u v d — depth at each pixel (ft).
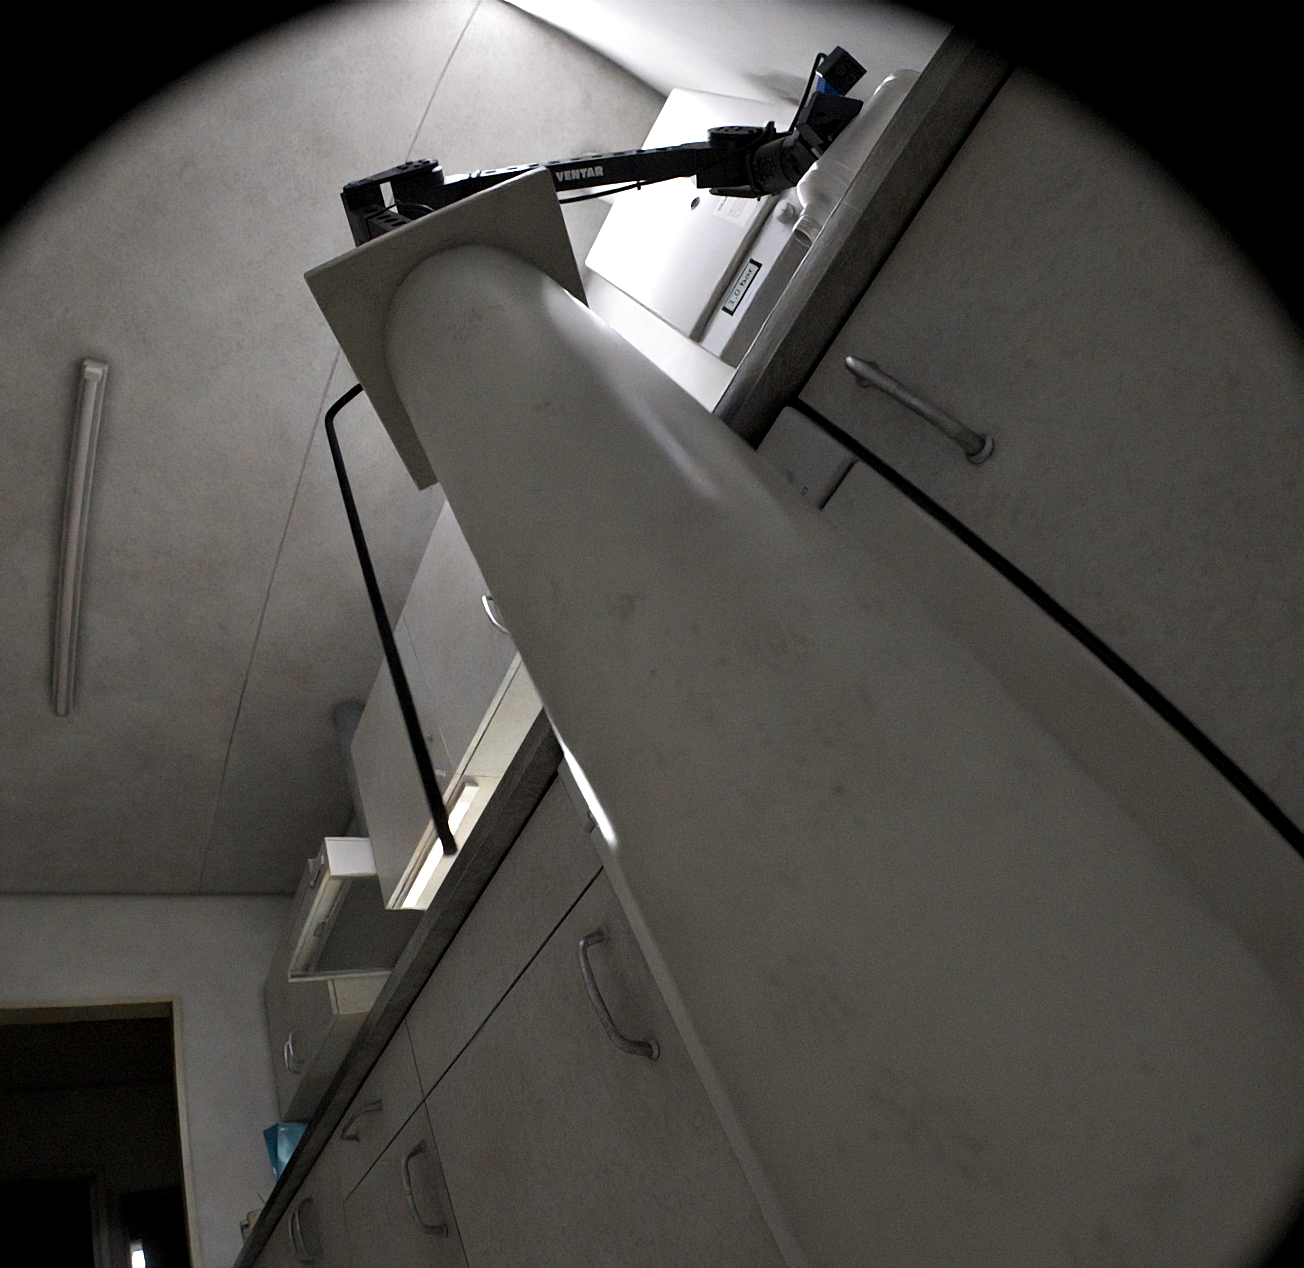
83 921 9.702
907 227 1.661
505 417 0.983
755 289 3.462
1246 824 1.033
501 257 1.390
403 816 6.204
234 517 7.024
